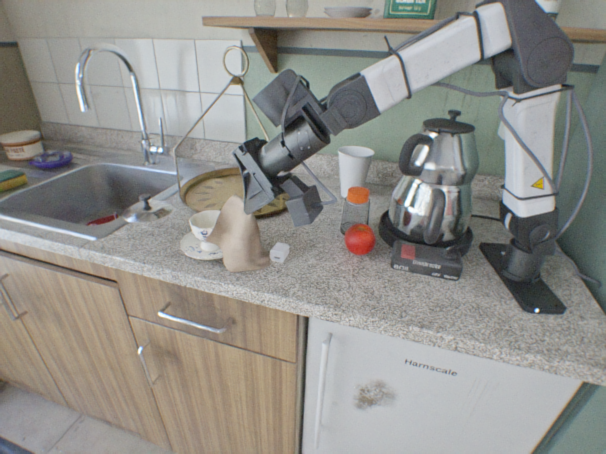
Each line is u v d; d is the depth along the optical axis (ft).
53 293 2.612
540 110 1.451
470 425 2.000
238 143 3.532
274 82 1.449
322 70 2.975
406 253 1.937
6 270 2.680
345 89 1.425
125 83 3.600
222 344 2.243
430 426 2.110
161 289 2.162
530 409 1.804
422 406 2.044
